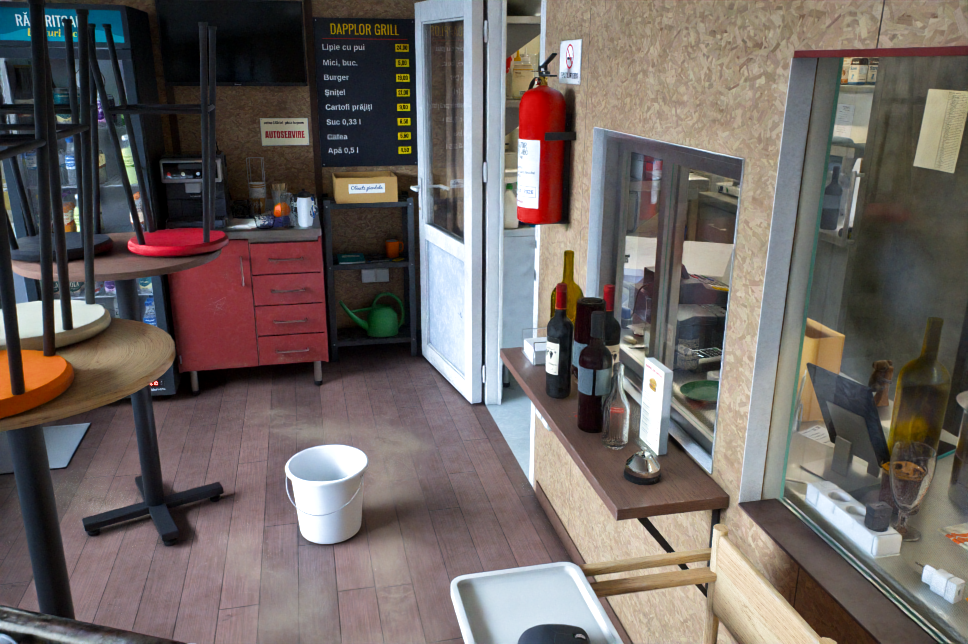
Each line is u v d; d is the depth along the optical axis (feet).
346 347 16.189
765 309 5.131
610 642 4.390
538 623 4.539
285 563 9.253
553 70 8.891
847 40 4.214
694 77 5.806
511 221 13.232
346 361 15.436
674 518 6.606
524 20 12.343
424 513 10.265
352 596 8.687
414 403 13.551
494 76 11.883
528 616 4.595
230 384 14.333
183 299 13.180
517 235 13.263
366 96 14.868
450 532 9.855
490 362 13.276
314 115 14.788
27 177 12.378
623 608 7.876
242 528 9.942
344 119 14.905
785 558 5.076
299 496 9.441
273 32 14.012
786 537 5.159
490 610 4.643
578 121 8.213
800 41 4.593
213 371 14.930
